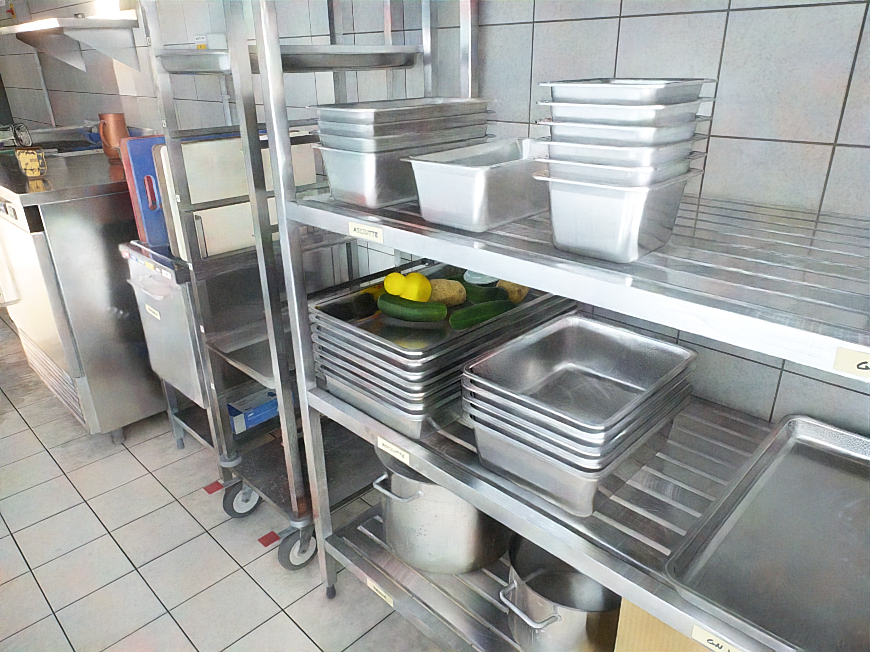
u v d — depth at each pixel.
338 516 1.833
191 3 2.226
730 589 0.801
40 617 1.516
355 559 1.403
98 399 2.079
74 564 1.675
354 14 1.654
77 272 1.925
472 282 1.382
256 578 1.619
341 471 1.746
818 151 0.997
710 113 1.096
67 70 3.334
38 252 1.837
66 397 2.211
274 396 2.062
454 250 0.865
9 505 1.904
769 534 0.891
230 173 1.694
